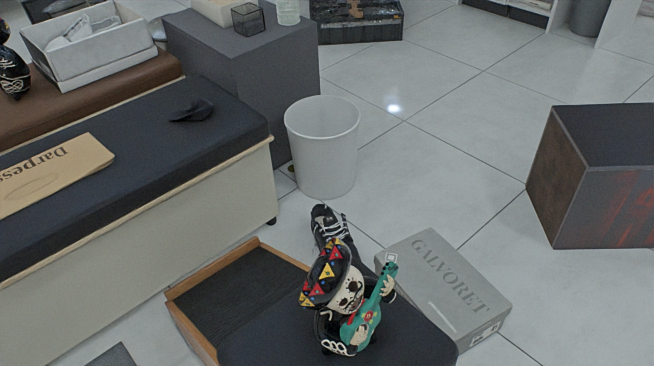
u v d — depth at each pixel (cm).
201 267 153.6
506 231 158.6
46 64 147.2
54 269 114.3
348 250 73.8
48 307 118.5
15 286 109.5
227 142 129.0
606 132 138.5
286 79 167.8
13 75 143.2
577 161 134.5
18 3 332.9
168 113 139.1
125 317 141.2
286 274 126.7
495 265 148.6
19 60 144.5
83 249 117.0
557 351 127.0
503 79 229.1
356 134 160.6
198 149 126.1
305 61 169.8
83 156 123.9
